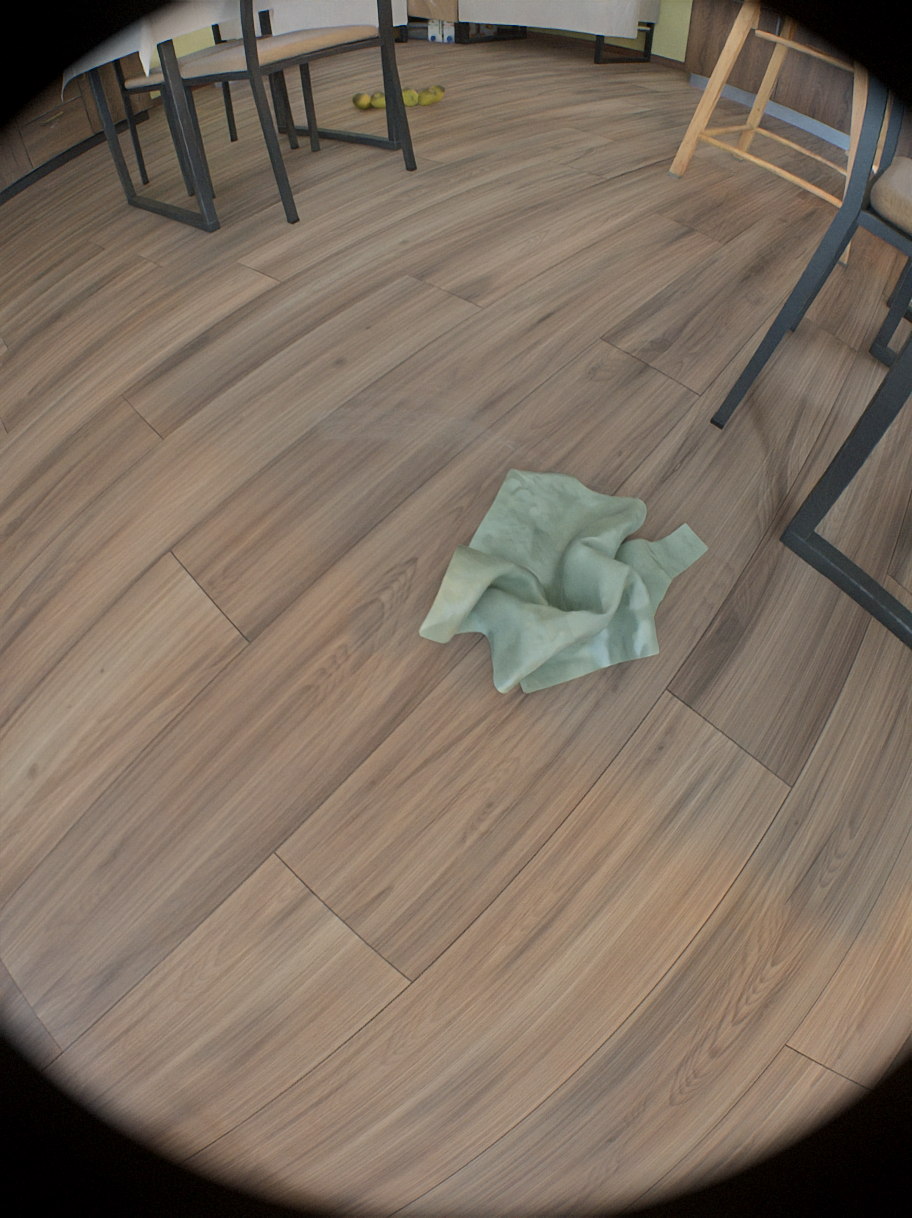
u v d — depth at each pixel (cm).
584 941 47.8
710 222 113.4
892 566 66.9
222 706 59.8
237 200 123.8
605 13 194.9
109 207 138.3
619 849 52.2
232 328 92.1
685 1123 36.0
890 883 46.8
